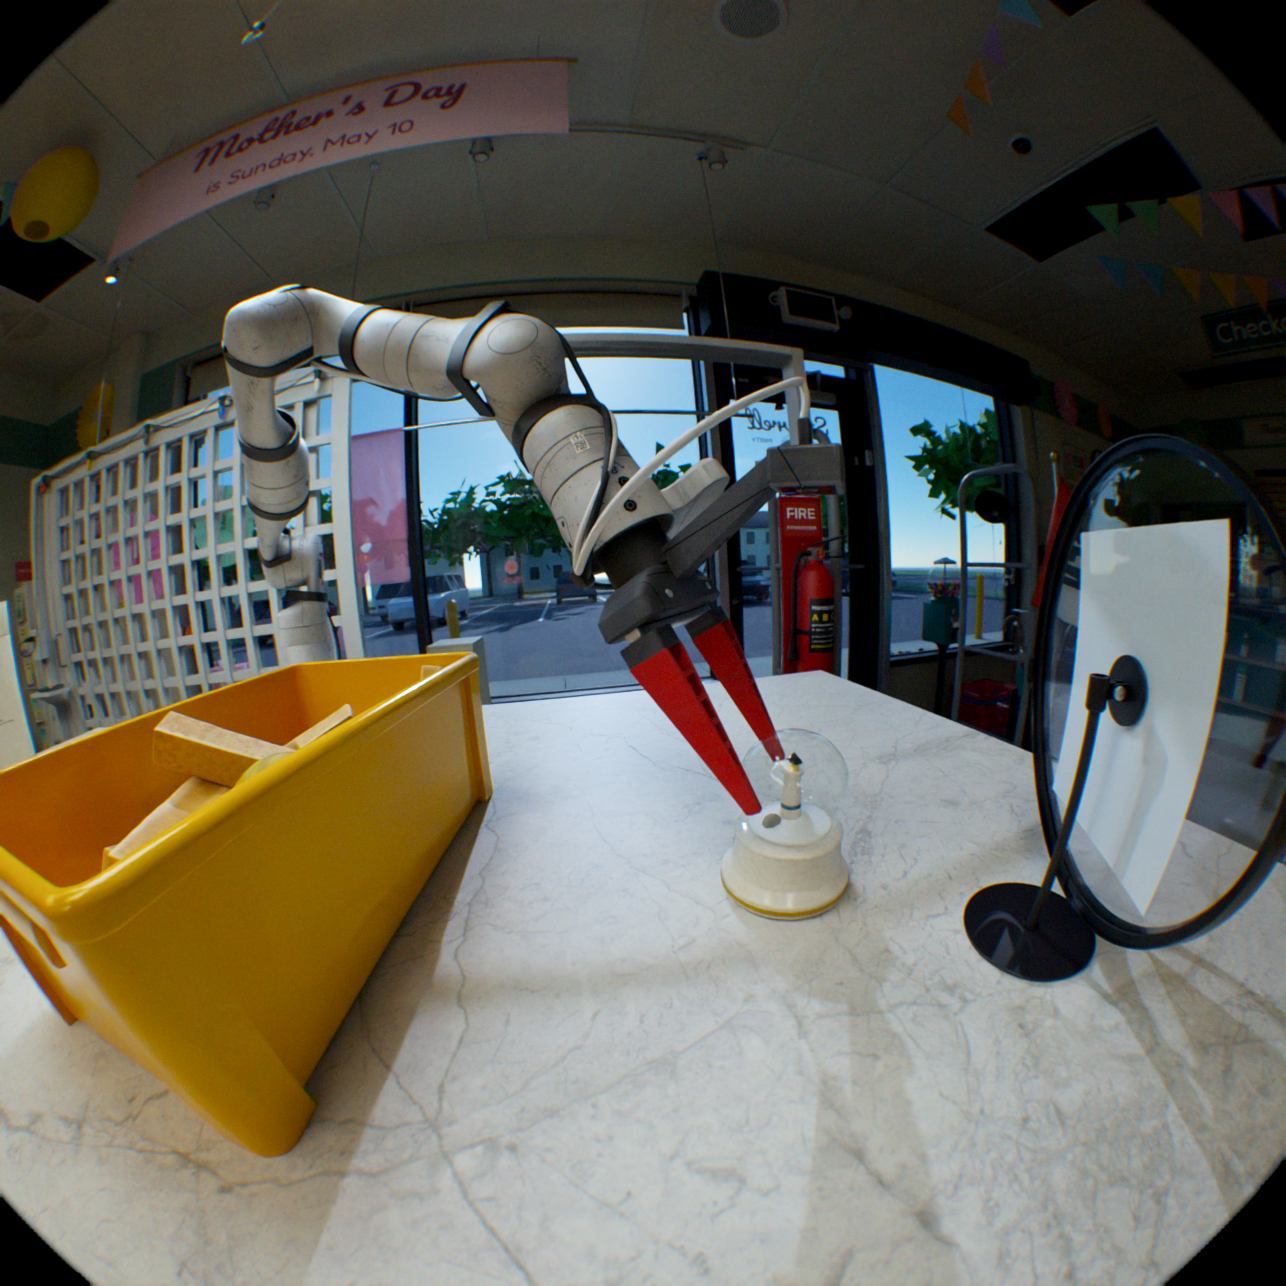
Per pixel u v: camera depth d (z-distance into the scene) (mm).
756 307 1784
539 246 1713
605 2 468
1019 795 331
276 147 549
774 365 1192
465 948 239
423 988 203
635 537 278
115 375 1358
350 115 570
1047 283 1491
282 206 1032
